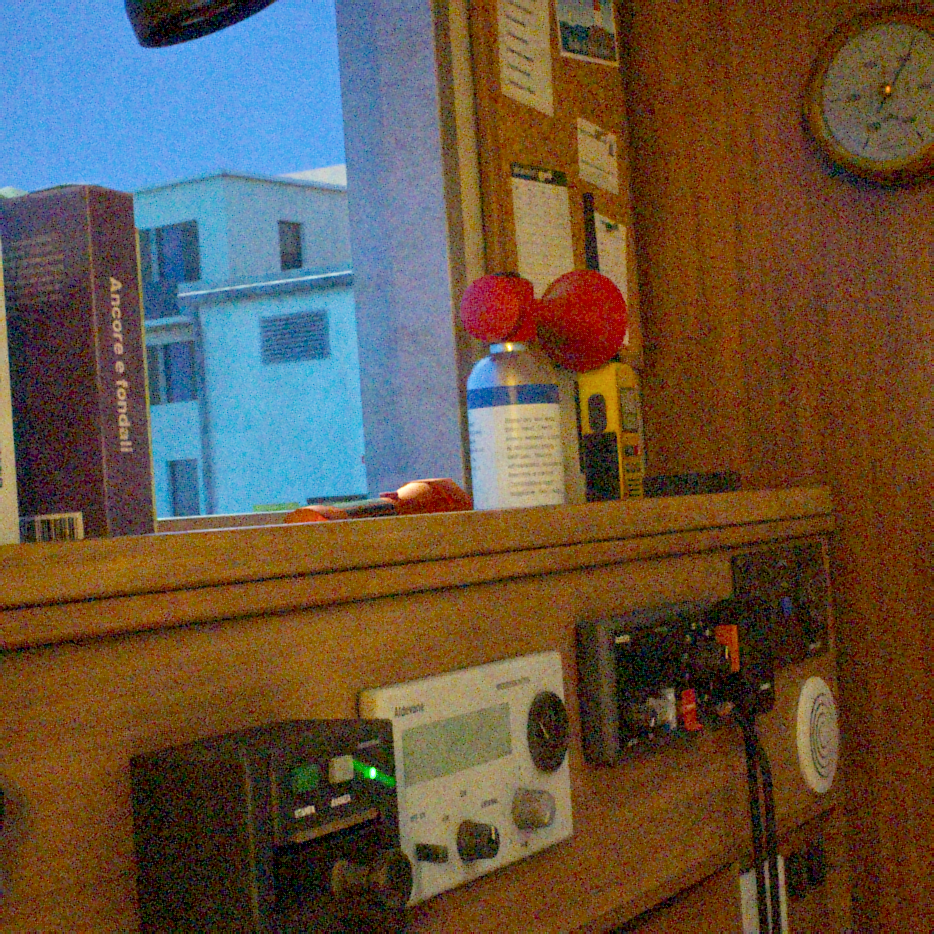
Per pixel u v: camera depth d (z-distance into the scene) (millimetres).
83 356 919
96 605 831
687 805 1416
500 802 1125
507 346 1412
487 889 1138
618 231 1796
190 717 896
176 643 891
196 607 893
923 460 1731
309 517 1119
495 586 1173
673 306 1839
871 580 1754
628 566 1351
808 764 1641
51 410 929
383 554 1044
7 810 785
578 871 1247
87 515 919
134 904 851
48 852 804
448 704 1079
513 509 1186
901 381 1739
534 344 1625
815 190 1773
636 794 1337
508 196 1601
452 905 1100
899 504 1741
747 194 1803
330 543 998
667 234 1841
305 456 14749
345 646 1019
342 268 14514
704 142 1822
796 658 1638
